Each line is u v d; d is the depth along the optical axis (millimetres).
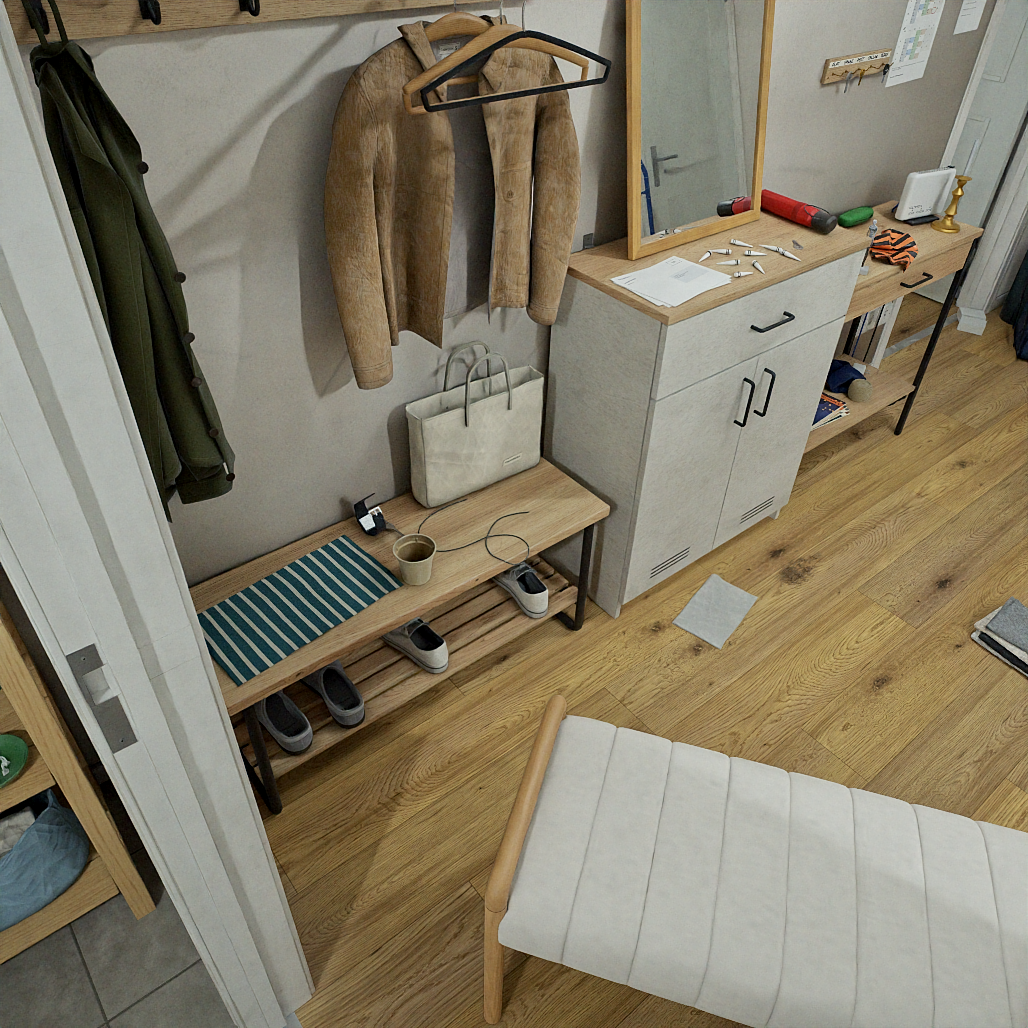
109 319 1270
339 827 1855
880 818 1379
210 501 1719
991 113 3582
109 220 1193
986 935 1231
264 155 1420
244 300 1535
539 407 2044
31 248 623
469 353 1970
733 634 2342
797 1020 1185
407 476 2053
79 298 663
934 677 2243
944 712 2153
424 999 1588
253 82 1348
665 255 1999
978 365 3605
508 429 2009
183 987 1592
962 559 2618
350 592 1780
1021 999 1167
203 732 1013
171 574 860
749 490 2453
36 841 1484
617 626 2352
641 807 1377
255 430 1699
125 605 844
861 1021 1163
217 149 1366
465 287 1792
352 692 1940
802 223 2167
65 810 1644
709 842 1332
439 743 2034
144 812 1020
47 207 615
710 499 2320
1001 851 1340
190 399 1387
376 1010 1571
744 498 2459
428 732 2057
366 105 1373
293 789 1925
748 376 2097
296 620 1714
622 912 1249
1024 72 3430
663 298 1803
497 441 2005
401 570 1792
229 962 1327
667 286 1852
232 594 1771
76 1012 1553
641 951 1226
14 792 1332
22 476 708
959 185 2557
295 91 1398
